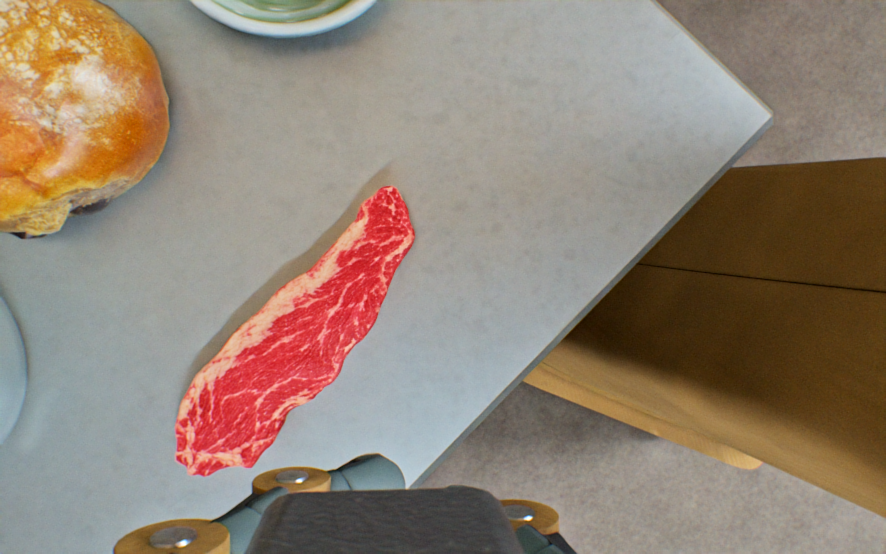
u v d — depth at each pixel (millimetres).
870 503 398
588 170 285
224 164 273
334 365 269
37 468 270
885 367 335
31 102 216
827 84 1186
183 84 271
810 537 1206
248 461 267
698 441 955
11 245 267
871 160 416
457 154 280
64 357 270
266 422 267
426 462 282
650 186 287
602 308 654
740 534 1195
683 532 1187
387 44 277
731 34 1171
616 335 601
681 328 519
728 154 289
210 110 272
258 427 267
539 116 282
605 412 944
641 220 287
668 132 287
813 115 1186
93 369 271
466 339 282
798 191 457
